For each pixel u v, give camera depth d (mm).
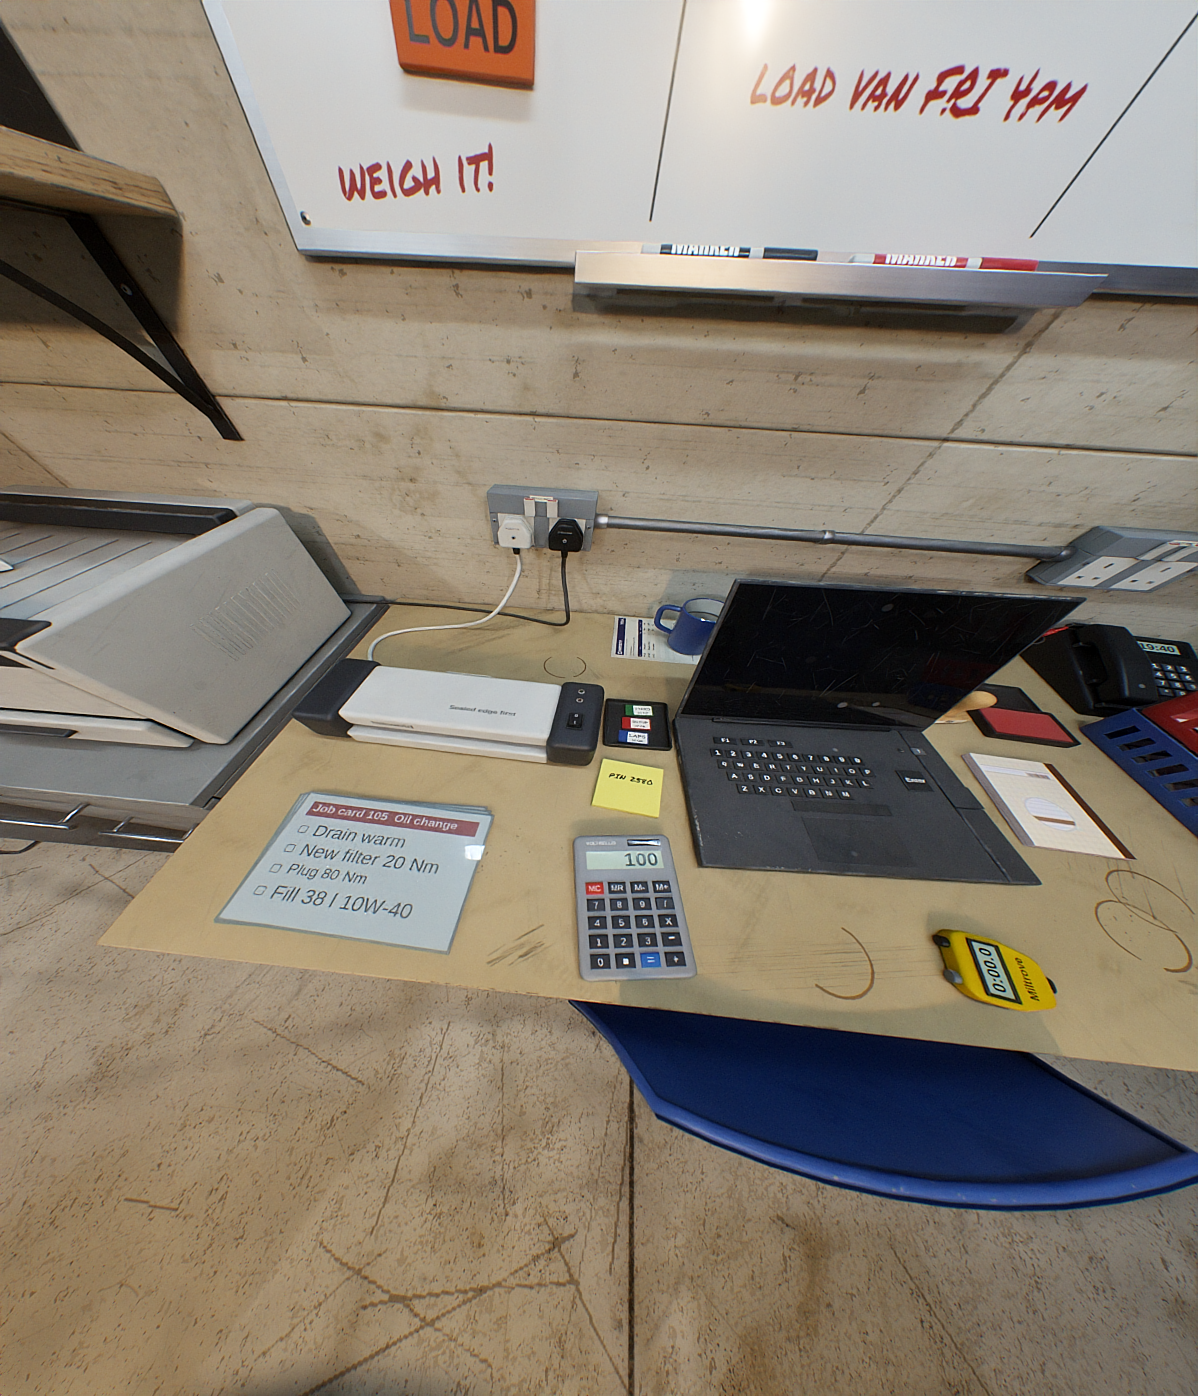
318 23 222
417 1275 557
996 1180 205
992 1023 286
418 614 655
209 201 295
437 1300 544
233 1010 761
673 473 451
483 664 566
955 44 210
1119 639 531
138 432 468
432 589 675
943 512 462
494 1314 538
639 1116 679
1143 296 294
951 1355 529
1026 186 248
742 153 247
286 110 249
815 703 445
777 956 312
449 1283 554
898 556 524
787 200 262
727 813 384
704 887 349
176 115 262
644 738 467
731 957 310
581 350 355
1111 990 304
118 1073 692
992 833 379
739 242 280
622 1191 619
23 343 393
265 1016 756
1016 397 356
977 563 522
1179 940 332
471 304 334
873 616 356
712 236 279
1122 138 230
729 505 480
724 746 447
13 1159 619
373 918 316
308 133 256
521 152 255
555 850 368
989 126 231
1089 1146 222
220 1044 725
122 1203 592
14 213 311
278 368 392
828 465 427
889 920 335
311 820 375
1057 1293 567
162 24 233
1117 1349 537
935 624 360
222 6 220
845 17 207
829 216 266
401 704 411
